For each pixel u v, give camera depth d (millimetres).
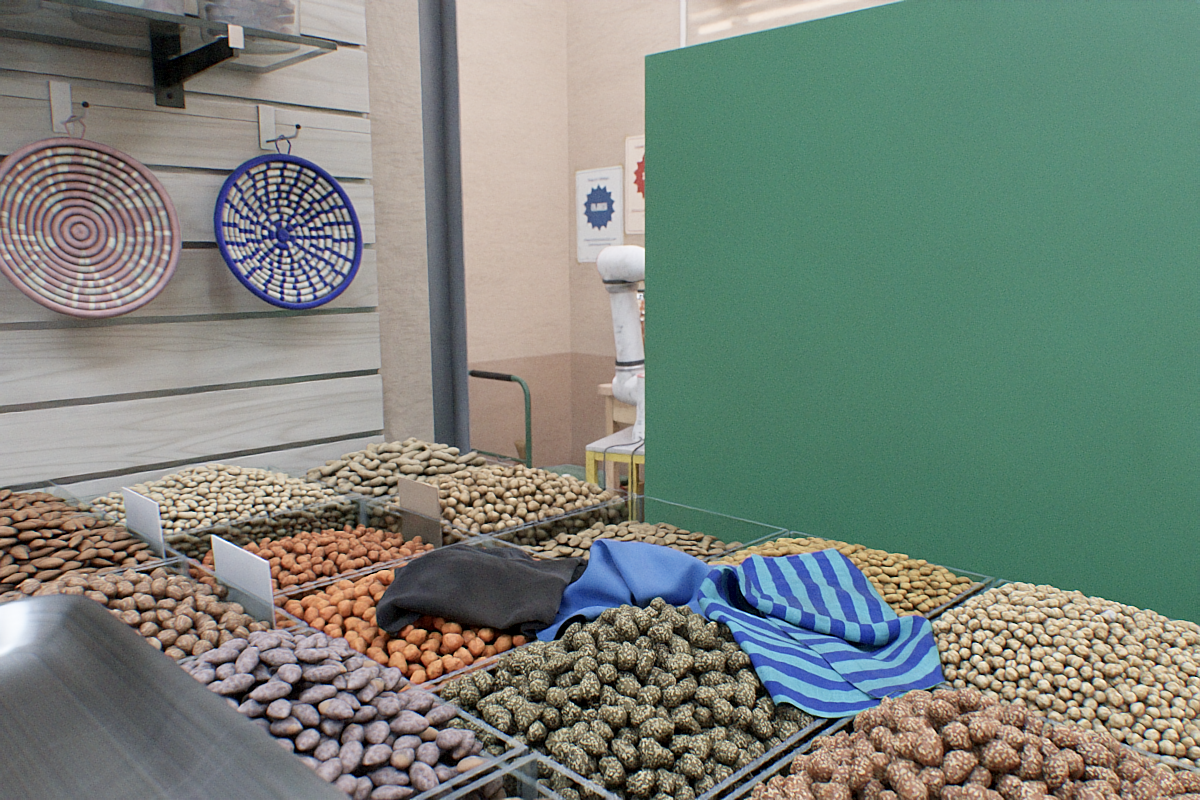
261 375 1436
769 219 1282
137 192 1235
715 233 1349
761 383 1323
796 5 3417
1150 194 955
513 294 4218
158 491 1159
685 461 1441
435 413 1789
